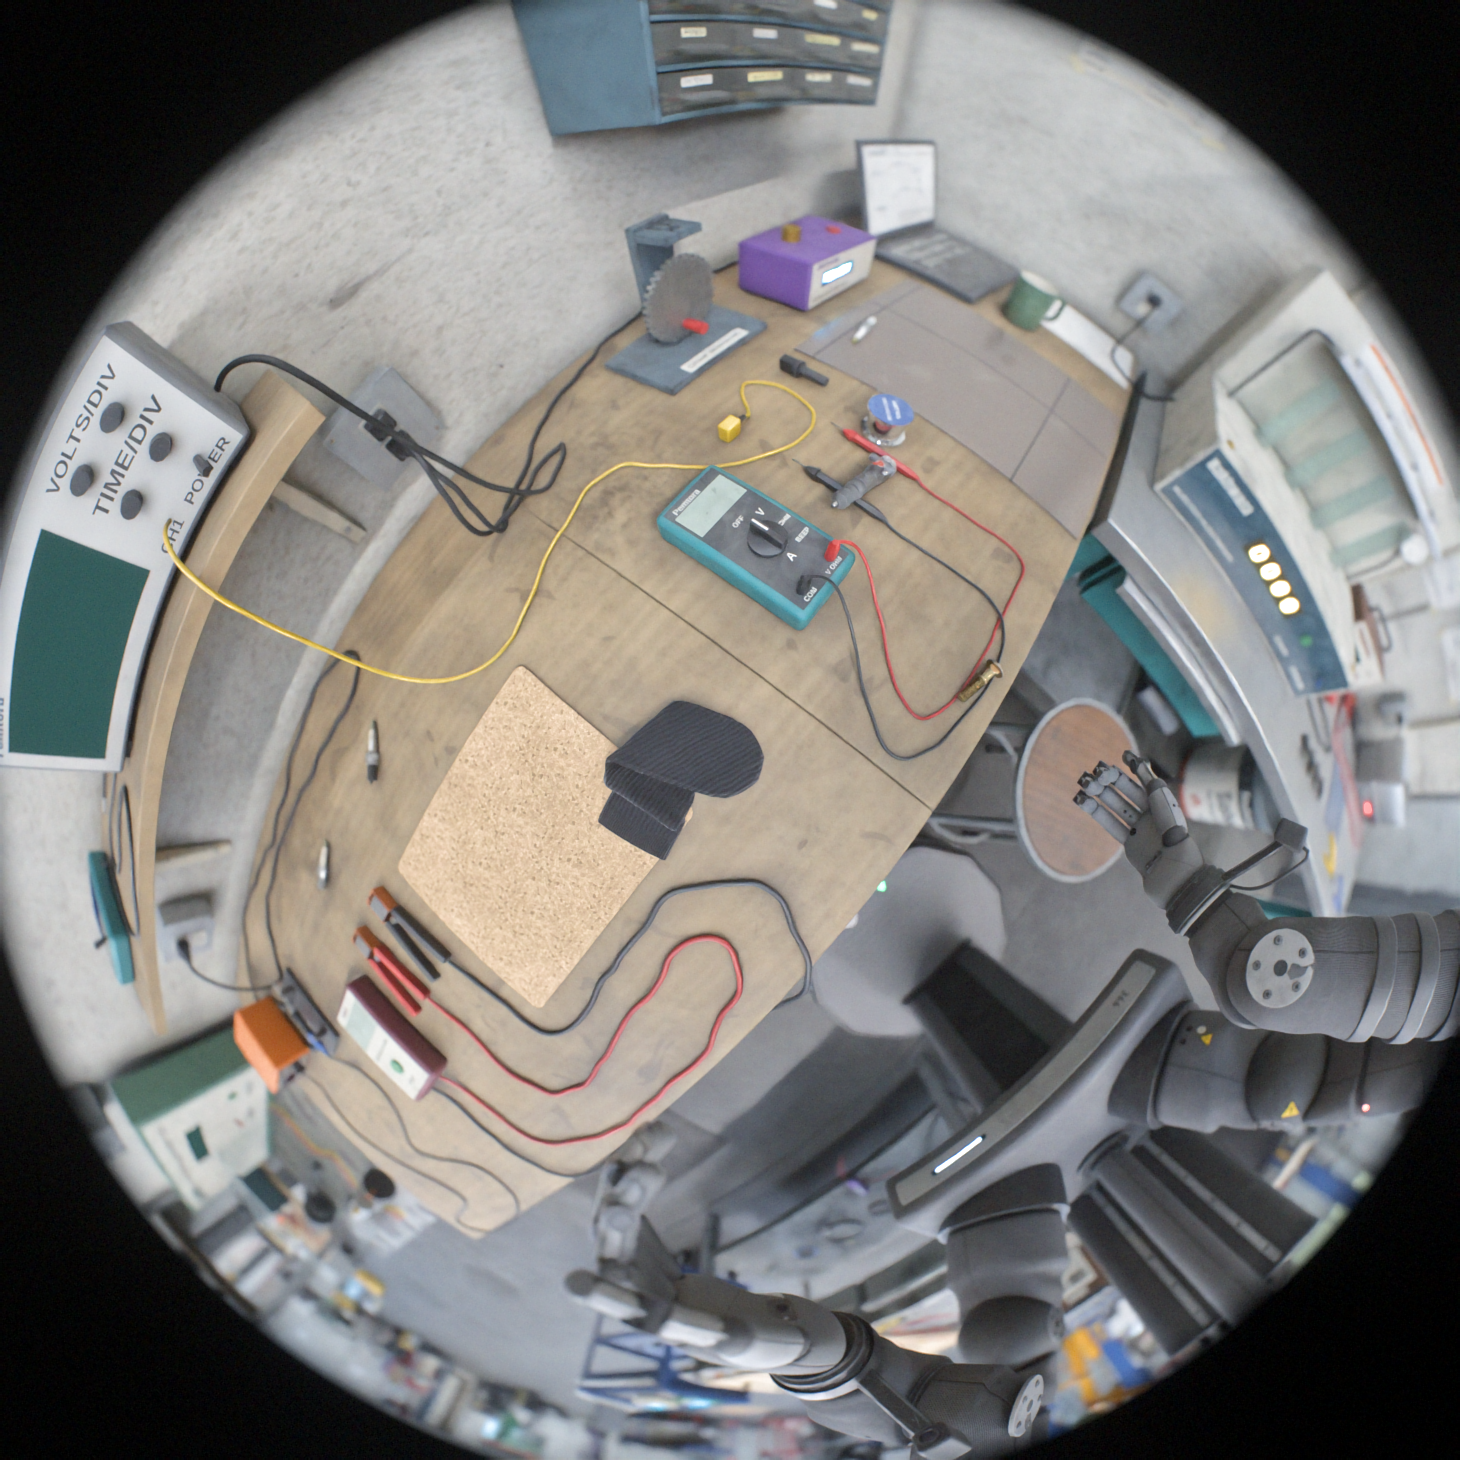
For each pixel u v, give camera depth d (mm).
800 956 371
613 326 437
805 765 386
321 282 109
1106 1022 293
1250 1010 94
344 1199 346
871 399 377
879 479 387
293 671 362
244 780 335
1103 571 512
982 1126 303
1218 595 401
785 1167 1146
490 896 373
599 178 204
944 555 402
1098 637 1032
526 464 409
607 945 373
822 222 356
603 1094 356
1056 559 403
